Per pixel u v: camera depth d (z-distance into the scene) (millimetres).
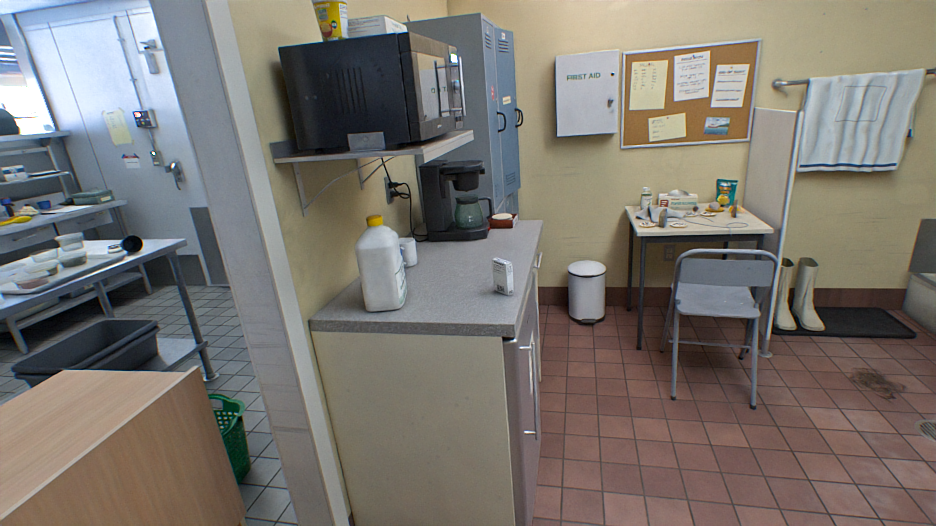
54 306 3626
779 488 1754
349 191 1633
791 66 2604
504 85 2464
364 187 1738
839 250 2885
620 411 2242
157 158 4005
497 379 1310
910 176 2670
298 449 1418
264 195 1174
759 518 1643
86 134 4117
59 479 1033
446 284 1544
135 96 3884
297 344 1308
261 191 1163
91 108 4013
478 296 1429
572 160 3027
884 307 2946
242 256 1208
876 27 2466
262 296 1240
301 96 1205
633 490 1800
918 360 2428
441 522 1557
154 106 3829
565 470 1923
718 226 2453
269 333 1280
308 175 1386
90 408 1309
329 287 1499
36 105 4095
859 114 2530
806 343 2664
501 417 1353
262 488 1967
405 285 1470
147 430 1256
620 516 1697
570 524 1683
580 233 3186
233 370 2908
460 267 1688
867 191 2742
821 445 1936
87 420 1256
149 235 4368
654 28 2675
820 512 1645
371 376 1400
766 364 2505
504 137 2518
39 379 2212
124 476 1187
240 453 1997
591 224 3148
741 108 2714
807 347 2625
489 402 1343
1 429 1249
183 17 1016
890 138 2540
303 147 1254
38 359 2348
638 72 2758
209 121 1091
